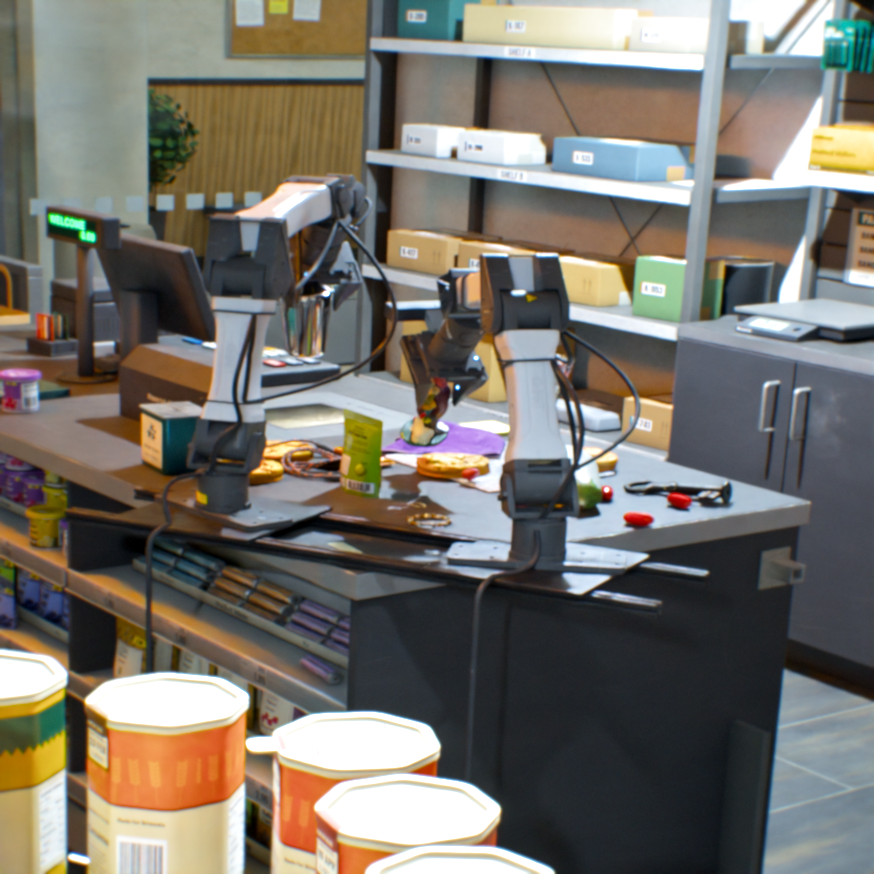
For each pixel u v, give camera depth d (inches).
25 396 127.58
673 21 173.95
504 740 103.87
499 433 124.94
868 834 140.07
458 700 101.21
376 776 37.58
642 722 109.37
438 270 206.43
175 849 40.36
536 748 105.36
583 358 212.13
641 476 115.62
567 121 207.97
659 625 107.86
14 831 41.85
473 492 110.73
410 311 110.59
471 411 132.53
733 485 114.08
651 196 177.17
